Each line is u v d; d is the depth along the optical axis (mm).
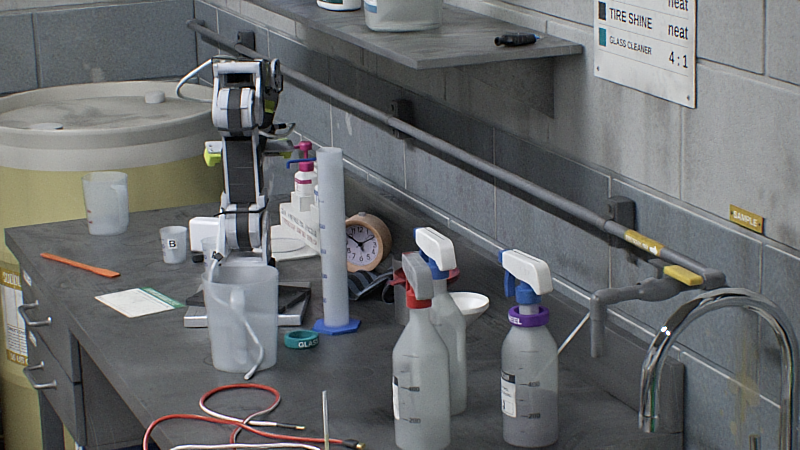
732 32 2345
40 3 4582
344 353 2960
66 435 4252
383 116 3412
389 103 3513
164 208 3913
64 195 4098
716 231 2443
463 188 3228
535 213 2964
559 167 2861
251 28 4287
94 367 3350
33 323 3474
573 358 2842
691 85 2446
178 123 4134
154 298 3277
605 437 2574
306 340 2984
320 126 3910
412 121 3414
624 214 2639
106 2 4647
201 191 4221
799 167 2242
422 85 3345
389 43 2790
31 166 4103
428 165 3367
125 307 3230
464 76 3163
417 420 2524
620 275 2715
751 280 2376
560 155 2860
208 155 3351
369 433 2618
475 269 3159
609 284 2756
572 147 2812
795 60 2221
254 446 2568
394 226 3499
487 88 3079
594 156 2747
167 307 3222
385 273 3231
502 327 3063
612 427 2610
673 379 2559
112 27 4663
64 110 4444
